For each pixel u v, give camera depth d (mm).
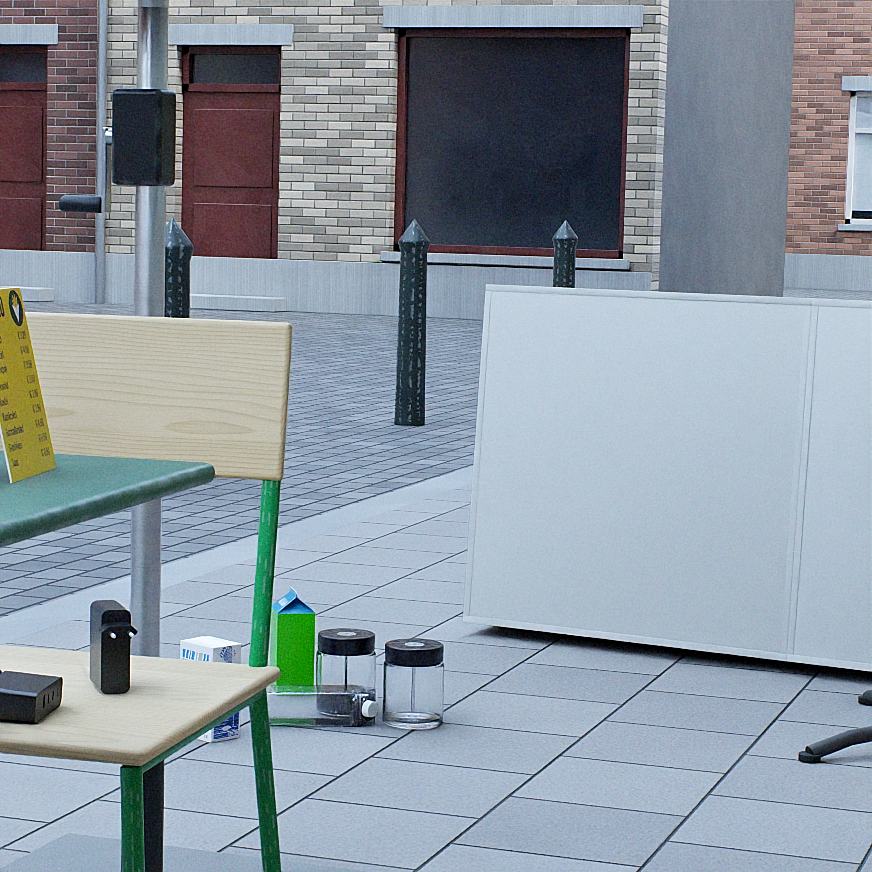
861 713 4380
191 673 2349
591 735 4138
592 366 4931
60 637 4922
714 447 4797
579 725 4215
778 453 4731
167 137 2804
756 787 3795
